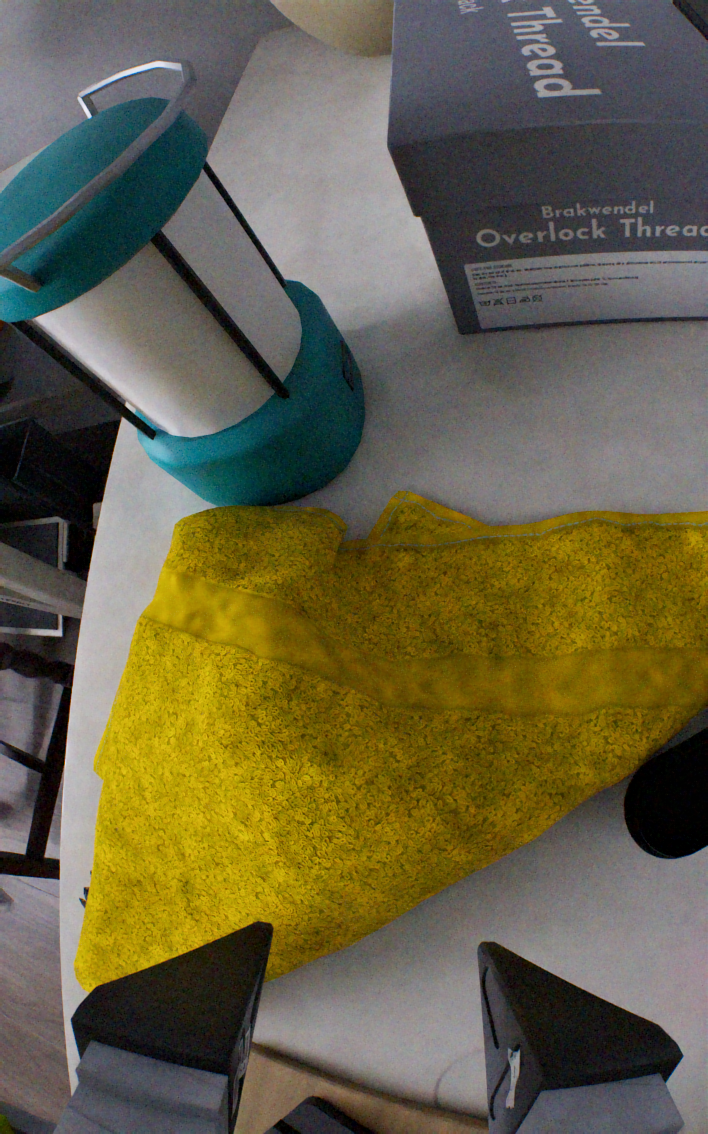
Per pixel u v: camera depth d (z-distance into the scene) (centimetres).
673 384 25.7
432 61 20.7
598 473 25.7
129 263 16.6
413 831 18.5
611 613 21.8
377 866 18.7
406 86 20.3
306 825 19.0
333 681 21.6
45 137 66.5
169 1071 6.5
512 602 23.7
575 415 26.9
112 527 33.6
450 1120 17.2
